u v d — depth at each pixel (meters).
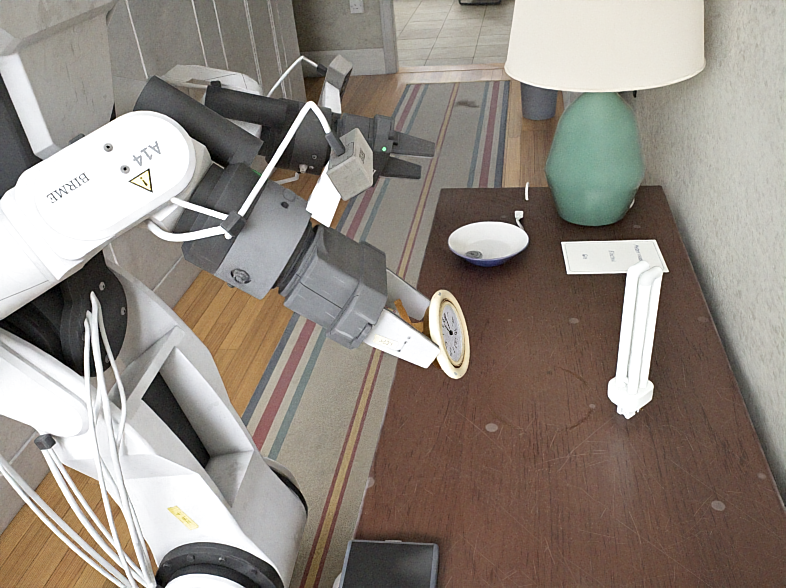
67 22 0.503
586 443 0.648
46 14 0.474
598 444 0.646
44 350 0.612
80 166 0.466
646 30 0.795
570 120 0.945
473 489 0.613
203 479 0.688
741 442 0.633
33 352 0.591
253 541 0.740
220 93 0.824
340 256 0.556
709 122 0.902
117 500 0.664
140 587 1.498
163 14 2.375
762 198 0.698
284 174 3.421
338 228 2.861
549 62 0.842
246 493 0.755
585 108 0.934
